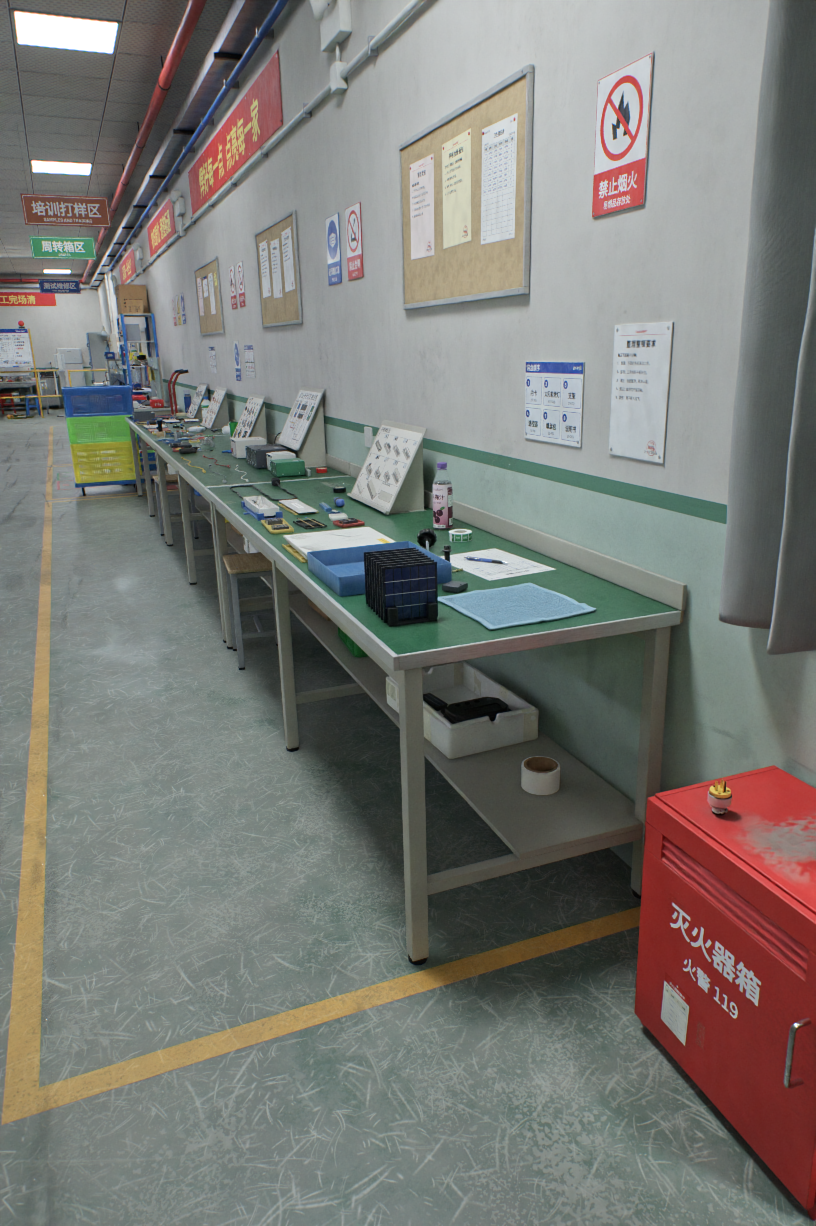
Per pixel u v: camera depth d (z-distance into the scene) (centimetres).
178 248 816.5
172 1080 164.7
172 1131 154.2
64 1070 167.9
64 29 518.9
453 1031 174.1
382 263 334.0
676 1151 148.0
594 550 222.1
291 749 295.6
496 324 255.1
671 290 182.0
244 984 188.5
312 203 407.3
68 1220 139.5
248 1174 145.8
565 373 223.1
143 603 476.0
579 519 226.8
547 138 217.8
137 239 1137.5
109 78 613.0
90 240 1023.6
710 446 177.1
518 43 224.7
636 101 184.1
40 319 2136.4
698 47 166.6
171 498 814.9
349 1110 157.1
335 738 305.1
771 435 151.9
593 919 206.4
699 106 168.2
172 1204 141.3
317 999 183.6
